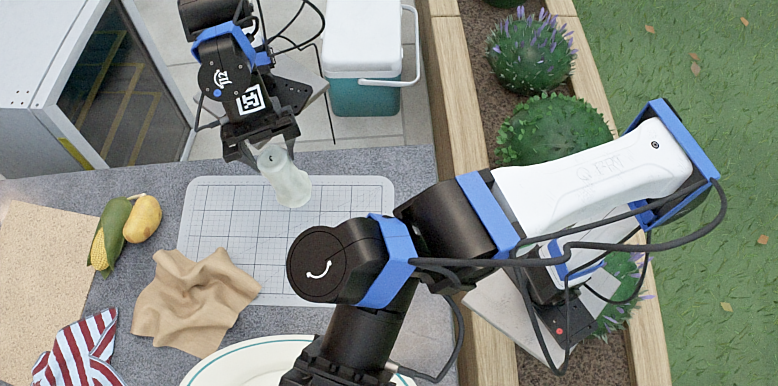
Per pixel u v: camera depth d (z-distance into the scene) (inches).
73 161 55.81
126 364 34.37
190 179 39.90
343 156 40.17
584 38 69.22
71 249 37.76
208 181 39.66
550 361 18.75
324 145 81.80
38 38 49.83
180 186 39.70
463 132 63.58
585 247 14.00
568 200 17.41
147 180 40.03
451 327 34.90
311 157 40.23
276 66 42.97
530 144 54.52
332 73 73.51
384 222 16.67
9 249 37.93
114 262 36.40
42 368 33.94
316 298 15.87
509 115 66.46
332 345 18.37
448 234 16.97
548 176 17.68
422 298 35.73
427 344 34.49
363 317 18.05
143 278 36.87
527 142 54.76
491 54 64.53
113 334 34.83
